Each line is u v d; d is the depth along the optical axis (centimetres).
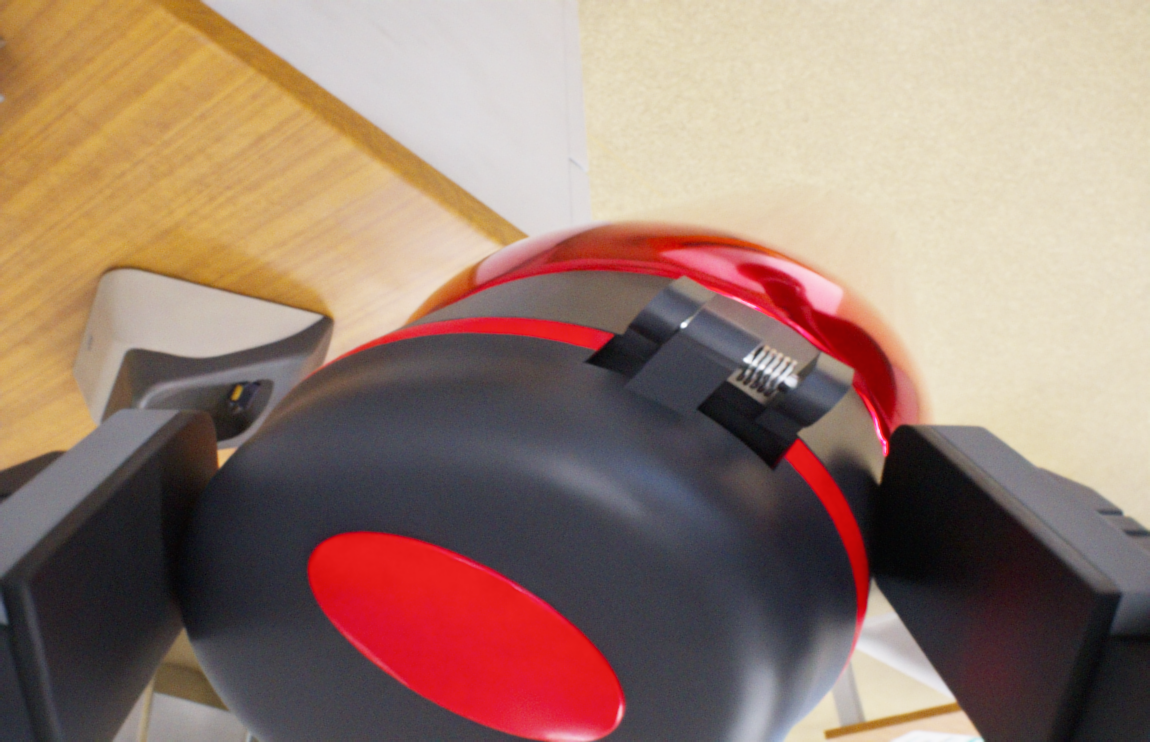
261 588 8.0
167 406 42.6
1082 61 117.9
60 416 50.7
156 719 251.1
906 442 9.5
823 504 8.2
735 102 122.2
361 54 43.8
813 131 125.9
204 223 40.2
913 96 121.9
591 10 112.0
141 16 32.7
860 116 124.2
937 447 8.9
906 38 115.3
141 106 35.6
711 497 7.2
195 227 40.3
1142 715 6.0
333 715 8.2
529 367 7.9
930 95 121.8
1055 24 113.8
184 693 260.5
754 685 7.2
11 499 7.2
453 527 7.3
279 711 8.3
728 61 117.5
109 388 43.1
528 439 7.1
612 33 114.3
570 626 7.3
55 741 6.5
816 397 7.7
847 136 126.6
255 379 42.8
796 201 20.7
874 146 128.0
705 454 7.5
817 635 7.7
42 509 7.0
